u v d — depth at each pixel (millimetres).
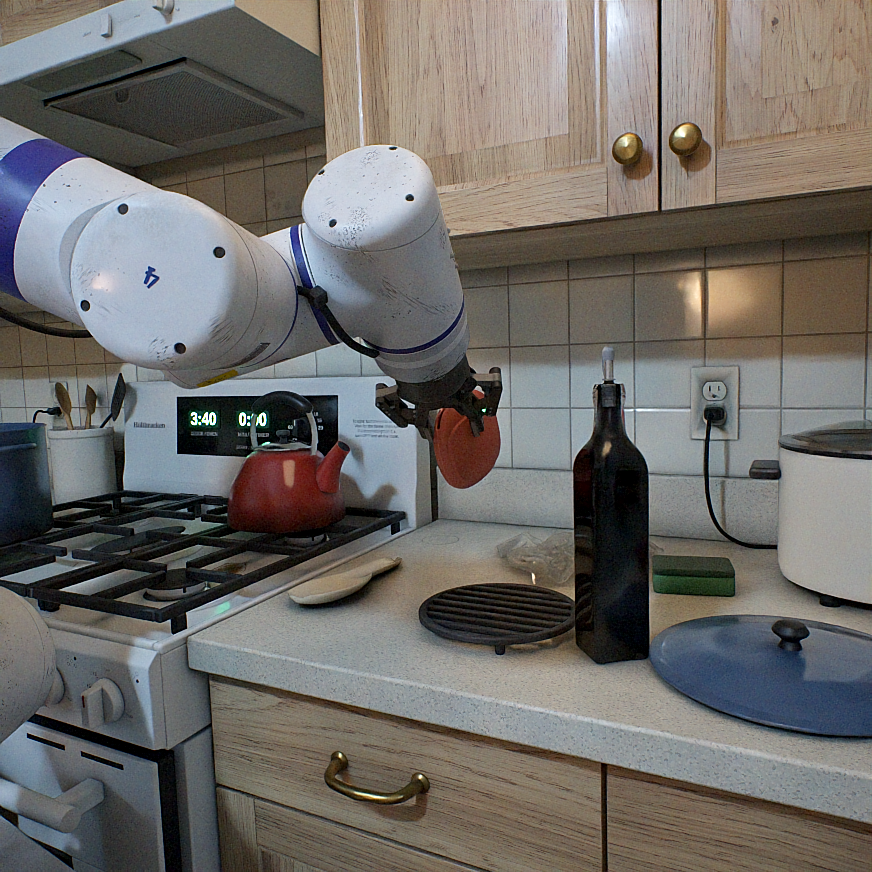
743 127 771
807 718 554
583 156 852
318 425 1362
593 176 842
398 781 713
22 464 1133
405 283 535
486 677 666
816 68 730
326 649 744
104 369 1736
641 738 566
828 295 1025
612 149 803
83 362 1768
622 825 610
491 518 1288
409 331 581
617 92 820
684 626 749
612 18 815
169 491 1545
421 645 746
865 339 1010
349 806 745
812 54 731
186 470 1524
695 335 1112
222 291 387
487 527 1258
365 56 972
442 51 914
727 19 769
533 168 882
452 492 1319
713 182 784
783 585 897
